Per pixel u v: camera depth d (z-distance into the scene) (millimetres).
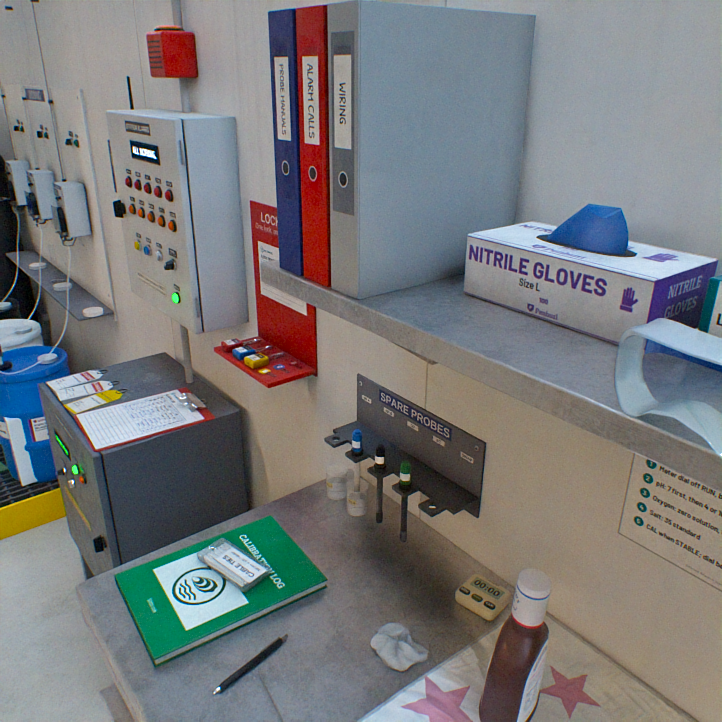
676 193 742
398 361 1228
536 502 1034
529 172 892
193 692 928
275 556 1161
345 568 1163
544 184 878
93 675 2015
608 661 979
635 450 521
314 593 1106
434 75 746
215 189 1509
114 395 1868
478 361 636
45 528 2665
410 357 1196
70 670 2031
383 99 713
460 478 1159
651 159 755
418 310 750
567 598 1032
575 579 1009
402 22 696
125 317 2527
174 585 1094
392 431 1289
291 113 796
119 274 2453
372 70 692
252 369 1464
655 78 729
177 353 2166
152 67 1568
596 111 794
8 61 2982
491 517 1128
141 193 1654
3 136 3453
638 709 905
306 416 1566
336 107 724
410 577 1142
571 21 791
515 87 833
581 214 712
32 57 2659
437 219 823
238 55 1409
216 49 1476
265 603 1058
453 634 1026
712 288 595
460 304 770
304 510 1317
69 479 1907
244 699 918
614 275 638
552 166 861
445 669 964
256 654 989
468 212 853
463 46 758
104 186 2338
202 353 1992
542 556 1053
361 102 696
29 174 2764
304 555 1164
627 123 767
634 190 780
